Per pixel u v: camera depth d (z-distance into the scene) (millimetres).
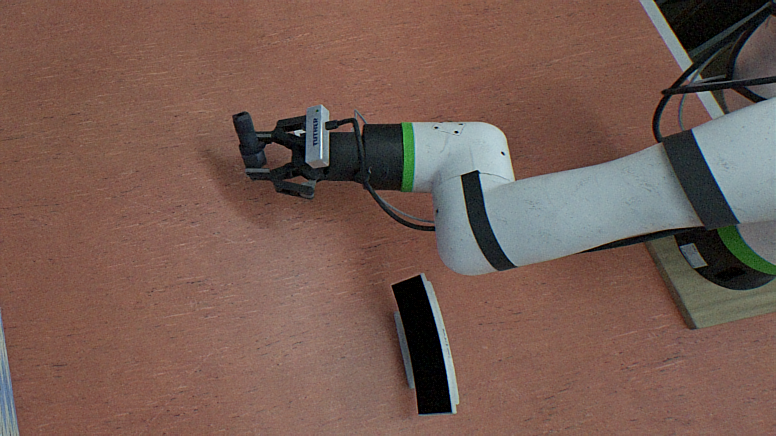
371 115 1196
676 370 1040
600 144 1187
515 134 1190
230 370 1022
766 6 791
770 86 906
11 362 1017
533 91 1225
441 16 1283
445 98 1214
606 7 1302
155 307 1055
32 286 1062
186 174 1143
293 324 1051
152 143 1163
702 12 2080
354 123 960
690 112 1217
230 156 1158
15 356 1021
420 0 1296
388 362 1033
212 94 1204
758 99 941
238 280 1075
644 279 1095
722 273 1073
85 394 1003
